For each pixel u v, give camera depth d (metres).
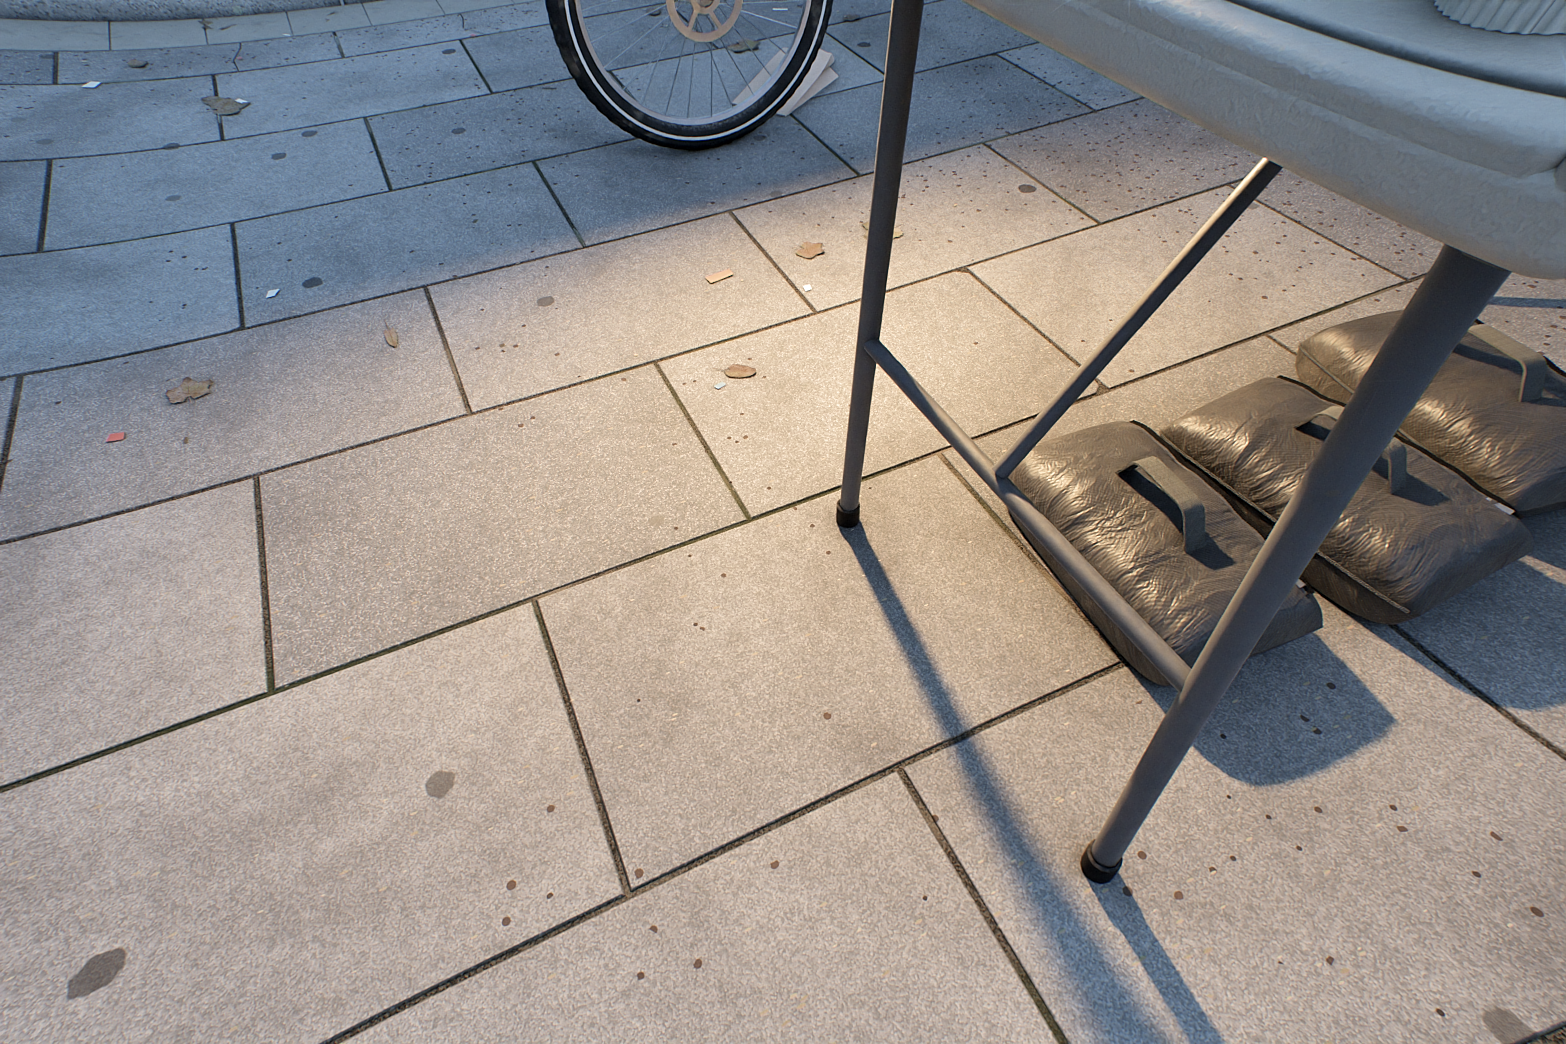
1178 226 1.630
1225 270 1.526
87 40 2.349
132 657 1.047
